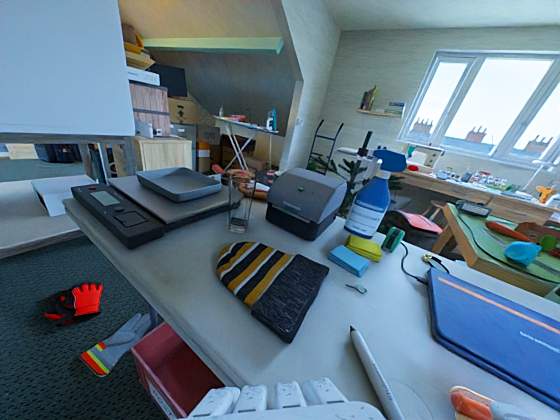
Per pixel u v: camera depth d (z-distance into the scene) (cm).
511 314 38.9
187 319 28.8
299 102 253.4
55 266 117.0
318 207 48.8
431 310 37.8
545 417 25.8
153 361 79.4
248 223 56.2
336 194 52.6
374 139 283.3
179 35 269.9
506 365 29.0
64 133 95.5
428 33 223.8
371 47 255.0
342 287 40.3
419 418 23.3
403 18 213.5
